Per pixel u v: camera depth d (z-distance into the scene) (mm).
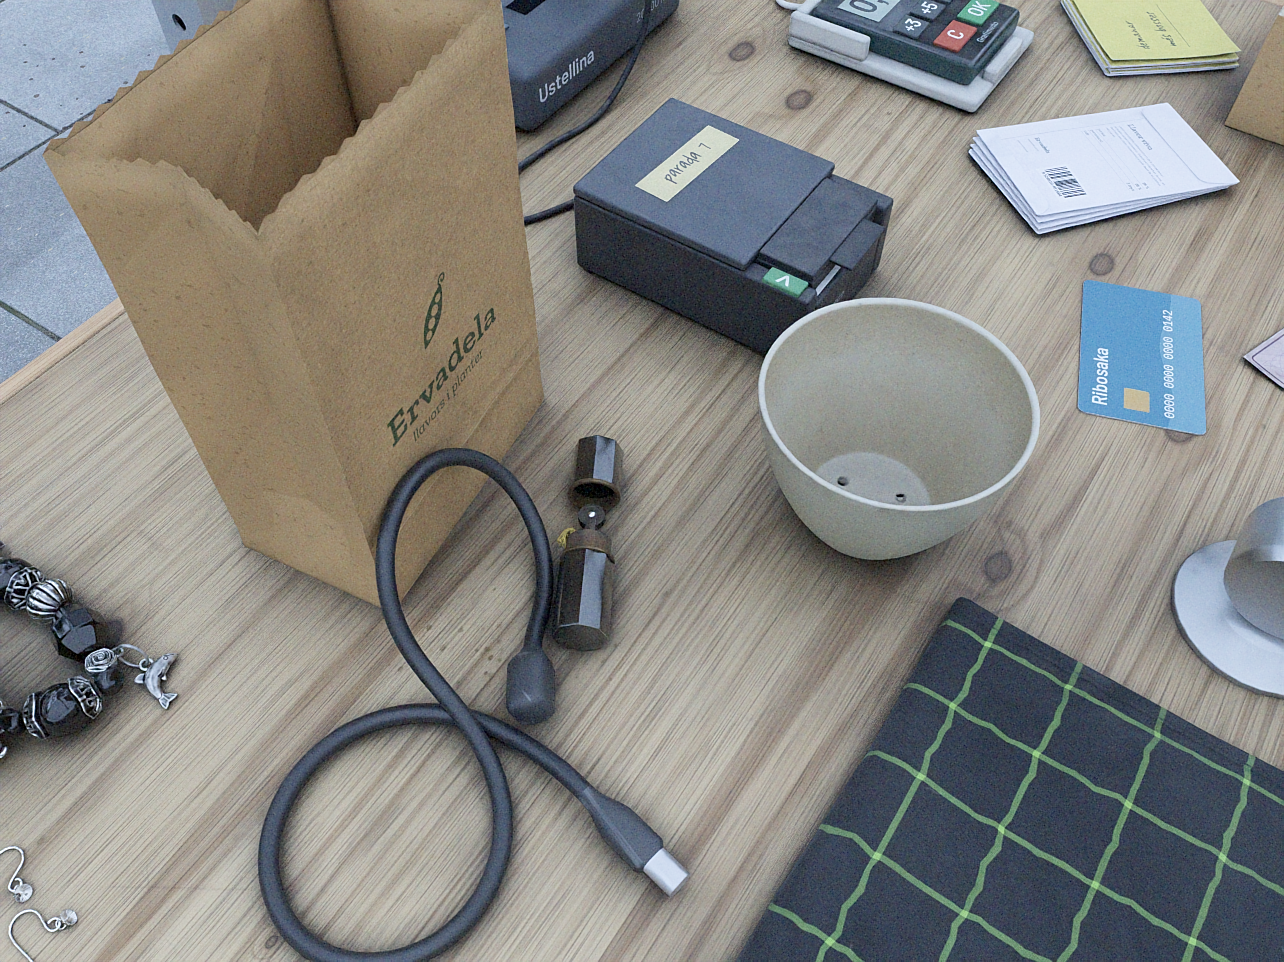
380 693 408
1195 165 578
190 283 327
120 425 482
